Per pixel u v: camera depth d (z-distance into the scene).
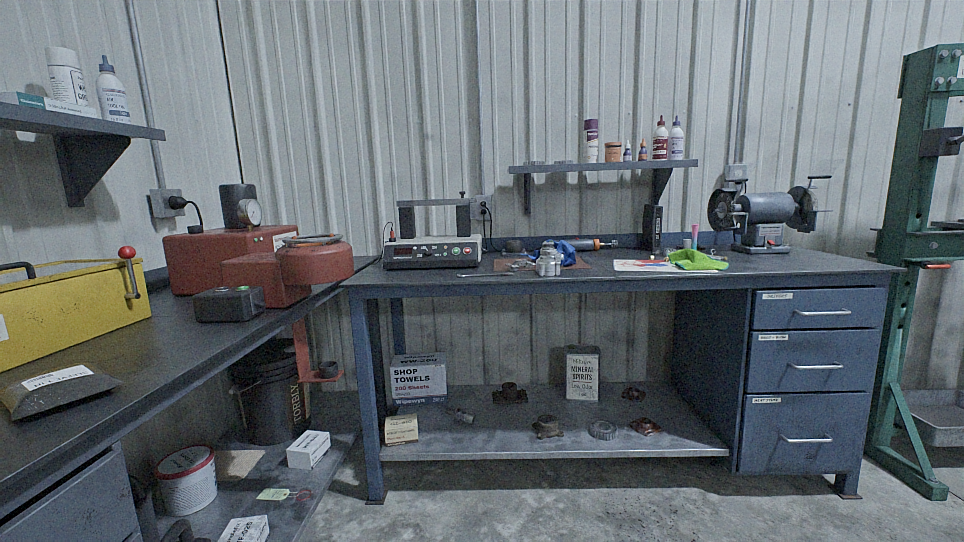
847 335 1.438
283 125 2.009
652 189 1.992
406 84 1.955
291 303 1.181
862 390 1.495
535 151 2.001
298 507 1.359
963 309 2.098
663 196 2.028
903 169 1.604
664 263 1.596
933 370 2.164
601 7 1.871
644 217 1.958
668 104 1.946
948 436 1.655
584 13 1.864
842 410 1.492
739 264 1.538
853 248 2.051
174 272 1.324
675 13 1.871
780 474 1.568
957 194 1.973
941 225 1.706
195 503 1.347
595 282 1.443
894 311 1.662
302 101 1.982
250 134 2.022
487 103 1.966
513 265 1.556
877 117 1.934
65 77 1.098
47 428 0.585
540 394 2.039
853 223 2.030
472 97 1.962
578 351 1.948
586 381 1.937
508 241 1.942
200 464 1.344
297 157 2.037
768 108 1.938
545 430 1.689
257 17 1.905
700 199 2.026
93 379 0.673
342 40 1.929
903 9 1.845
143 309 1.100
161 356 0.839
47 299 0.866
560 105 1.959
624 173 2.012
